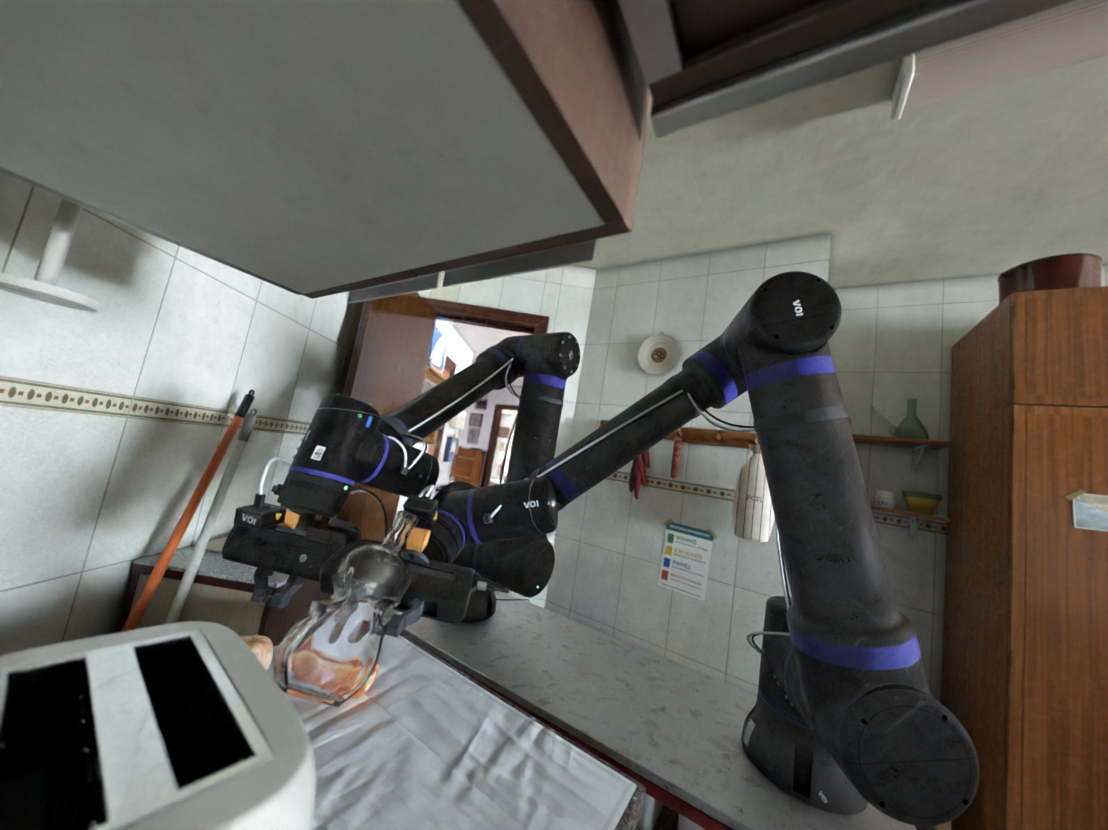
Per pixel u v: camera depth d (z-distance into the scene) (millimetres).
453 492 684
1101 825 973
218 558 986
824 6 214
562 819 397
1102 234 1376
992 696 1181
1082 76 915
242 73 214
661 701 820
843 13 213
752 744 682
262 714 239
